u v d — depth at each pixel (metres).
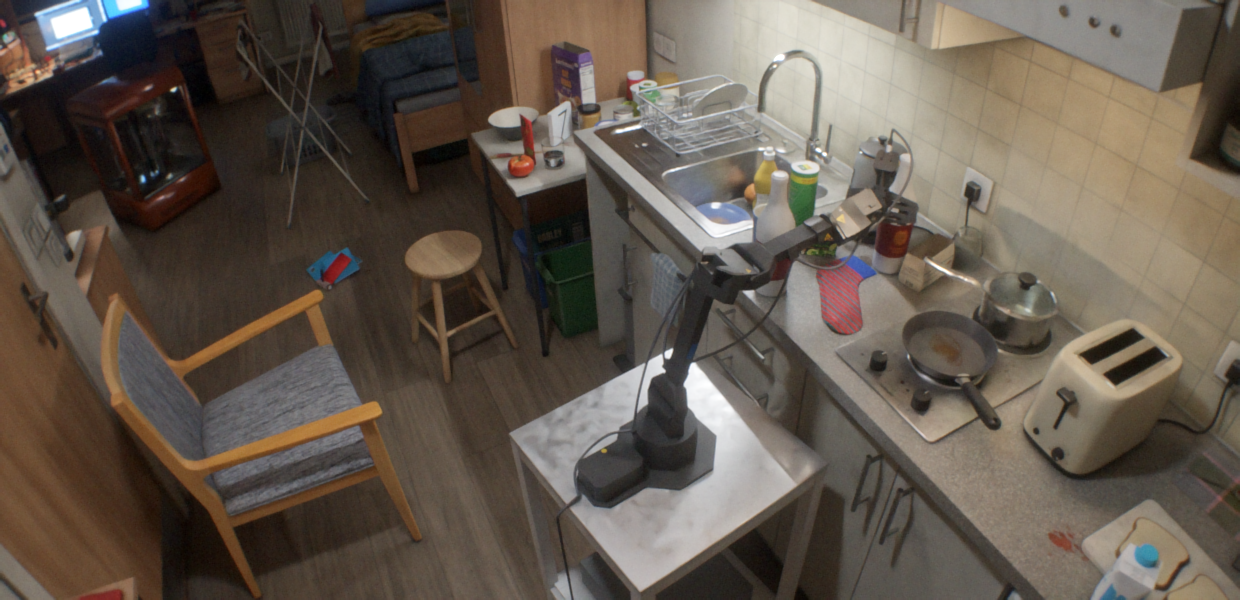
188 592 2.040
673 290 1.879
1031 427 1.190
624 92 2.982
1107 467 1.142
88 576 1.439
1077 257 1.386
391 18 4.790
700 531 1.320
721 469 1.431
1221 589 0.899
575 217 3.100
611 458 1.400
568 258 2.926
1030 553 1.031
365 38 4.607
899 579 1.391
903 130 1.766
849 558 1.561
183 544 2.163
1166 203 1.149
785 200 1.446
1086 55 0.842
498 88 2.931
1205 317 1.132
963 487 1.145
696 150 2.101
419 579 2.086
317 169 4.302
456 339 2.949
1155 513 1.041
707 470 1.420
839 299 1.548
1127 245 1.259
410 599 2.032
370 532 2.224
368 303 3.177
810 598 1.805
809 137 2.146
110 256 2.327
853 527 1.509
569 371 2.768
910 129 1.741
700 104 2.135
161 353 1.949
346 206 3.894
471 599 2.030
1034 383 1.311
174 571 1.993
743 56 2.319
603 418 1.557
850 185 1.708
